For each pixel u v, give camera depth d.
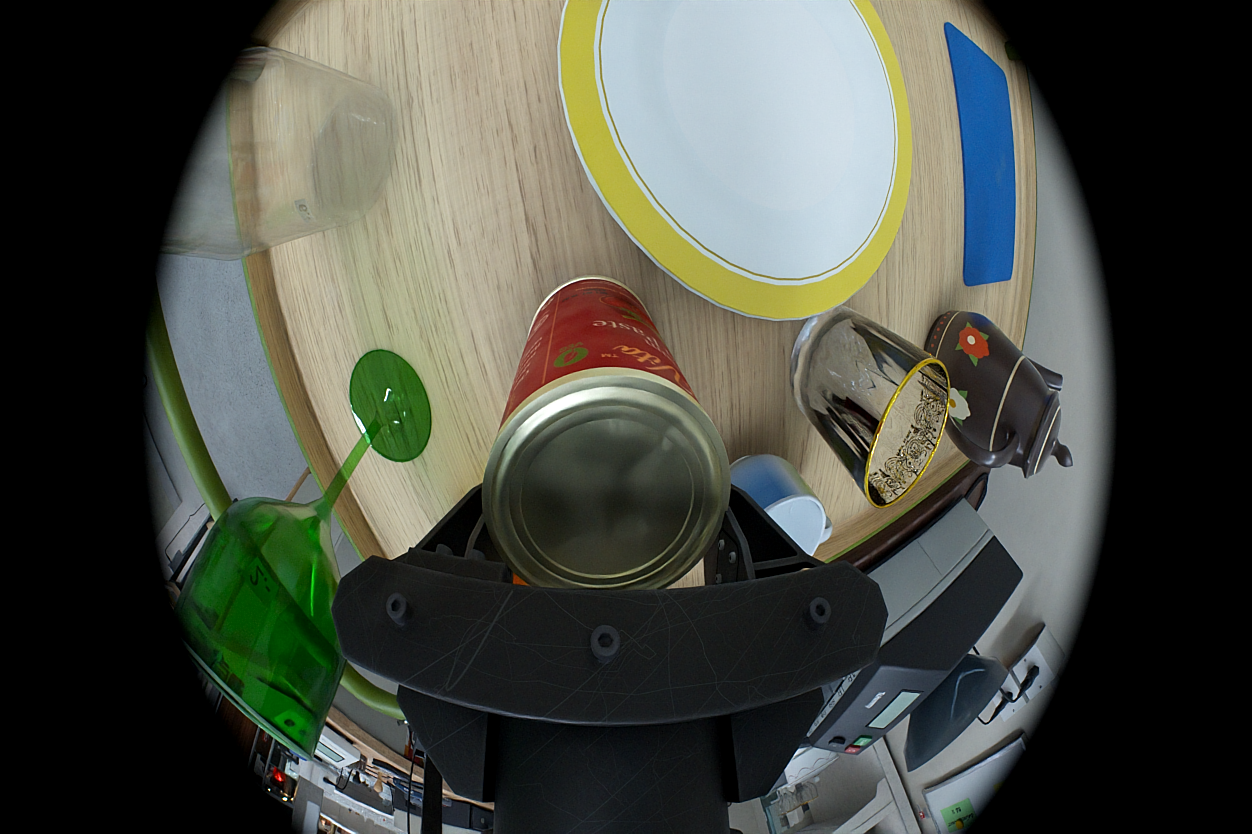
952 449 0.306
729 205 0.144
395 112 0.122
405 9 0.093
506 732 0.054
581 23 0.096
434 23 0.104
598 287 0.158
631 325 0.119
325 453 0.186
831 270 0.156
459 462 0.212
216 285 0.645
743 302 0.155
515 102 0.136
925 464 0.154
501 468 0.088
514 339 0.187
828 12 0.098
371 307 0.163
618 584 0.112
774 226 0.150
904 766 0.467
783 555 0.101
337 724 0.390
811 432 0.244
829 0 0.093
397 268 0.158
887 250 0.152
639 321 0.130
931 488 0.286
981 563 0.226
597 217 0.168
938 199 0.177
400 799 0.649
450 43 0.113
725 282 0.151
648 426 0.091
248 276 0.108
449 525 0.100
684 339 0.201
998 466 0.135
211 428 0.869
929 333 0.226
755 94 0.125
